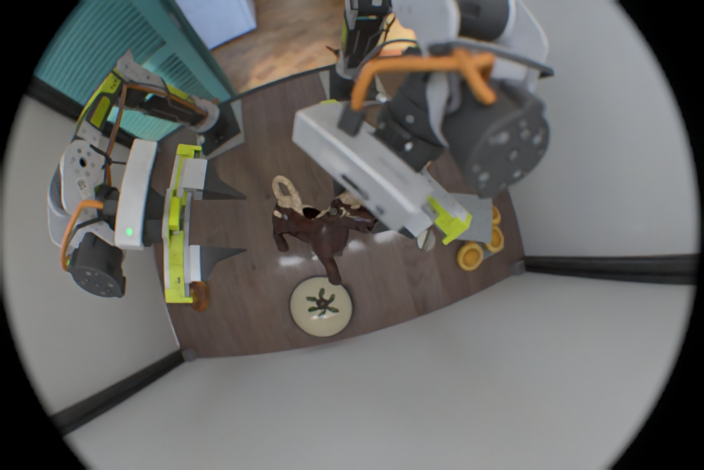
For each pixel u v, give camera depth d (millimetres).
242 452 163
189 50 608
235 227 572
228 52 1602
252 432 210
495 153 88
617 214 195
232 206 577
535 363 187
